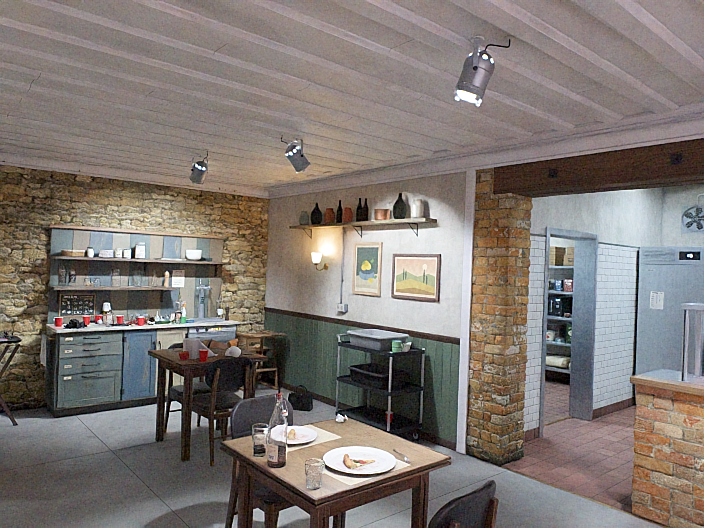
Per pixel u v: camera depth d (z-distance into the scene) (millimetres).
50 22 2413
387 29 2357
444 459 2484
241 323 7160
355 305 5929
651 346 6503
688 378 3652
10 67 2968
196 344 4459
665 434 3514
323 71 2832
